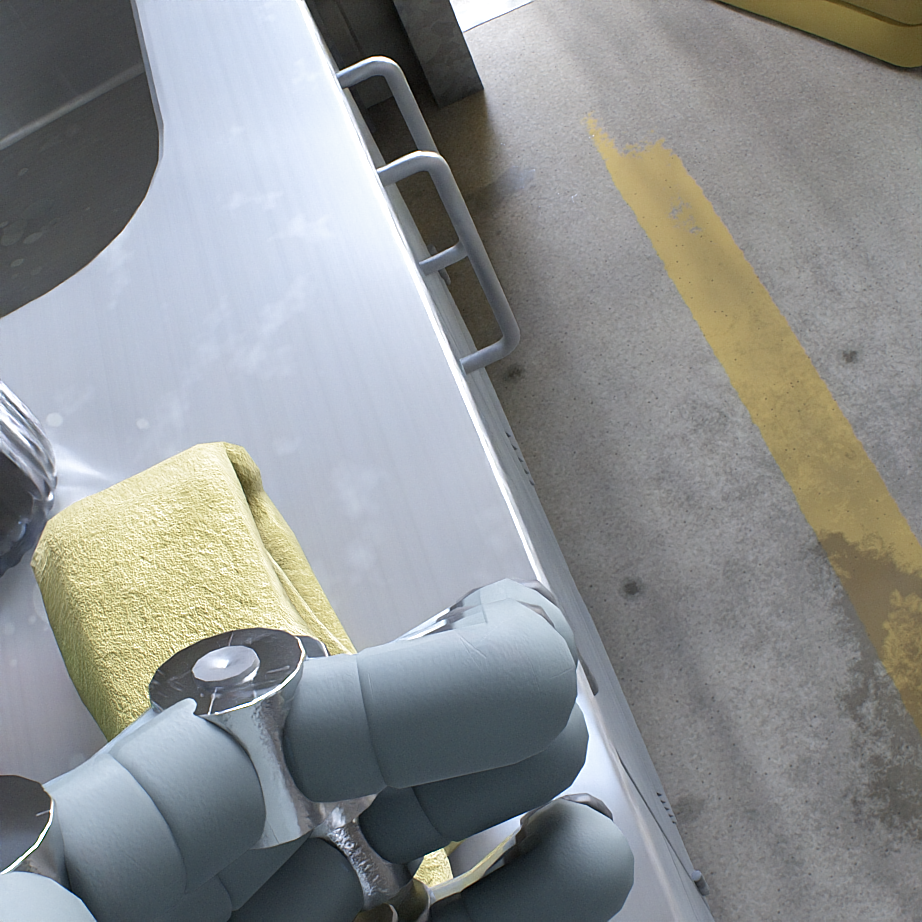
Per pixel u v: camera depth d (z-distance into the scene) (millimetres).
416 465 333
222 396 366
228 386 367
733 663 1210
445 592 312
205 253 399
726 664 1212
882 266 1382
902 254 1382
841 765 1125
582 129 1628
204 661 103
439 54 1652
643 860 263
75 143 873
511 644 100
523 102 1687
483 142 1669
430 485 329
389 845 136
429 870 242
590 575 1306
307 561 327
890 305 1354
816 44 1585
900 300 1353
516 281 1531
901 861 1061
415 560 319
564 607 731
